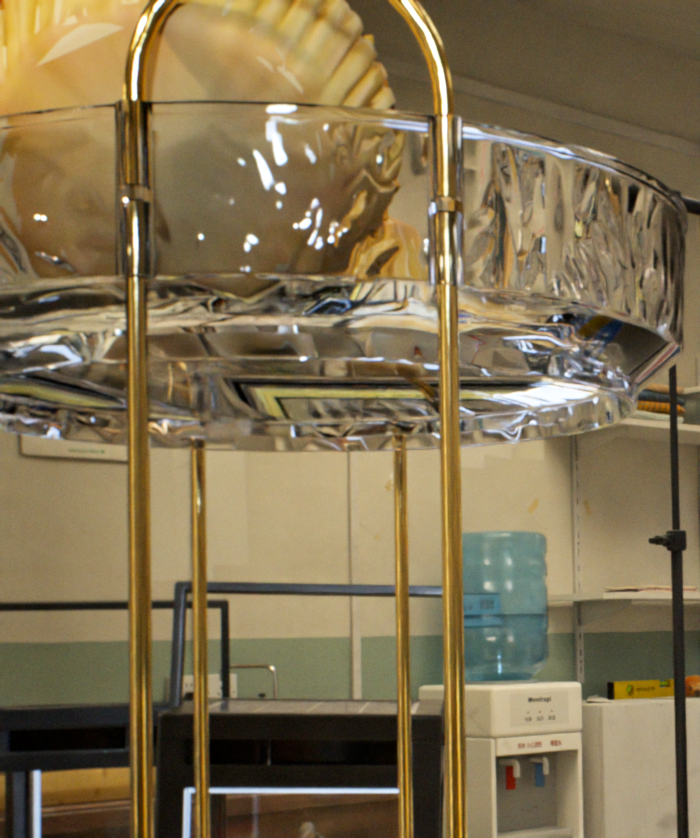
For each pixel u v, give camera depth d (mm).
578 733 4473
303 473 4300
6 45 279
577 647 4931
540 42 4948
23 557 3765
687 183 5375
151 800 262
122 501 3941
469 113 4743
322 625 4321
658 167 5283
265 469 4220
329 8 293
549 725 4398
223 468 4135
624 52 5197
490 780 4269
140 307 264
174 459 4042
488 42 4805
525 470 4835
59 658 3815
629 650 5101
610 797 4546
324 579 4331
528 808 4464
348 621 4378
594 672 4994
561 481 4933
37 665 3777
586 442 4930
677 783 2722
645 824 4636
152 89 275
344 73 290
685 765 2723
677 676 2726
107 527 3911
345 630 4371
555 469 4918
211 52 272
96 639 3880
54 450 3817
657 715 4688
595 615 4894
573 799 4490
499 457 4768
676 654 2728
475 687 4322
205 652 409
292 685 4249
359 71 295
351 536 4381
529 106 4880
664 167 5302
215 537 4112
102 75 273
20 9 282
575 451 4959
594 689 4991
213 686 4051
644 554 5165
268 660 4203
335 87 287
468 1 4758
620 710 4587
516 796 4437
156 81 274
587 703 4668
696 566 5328
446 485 274
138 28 266
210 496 4107
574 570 4942
